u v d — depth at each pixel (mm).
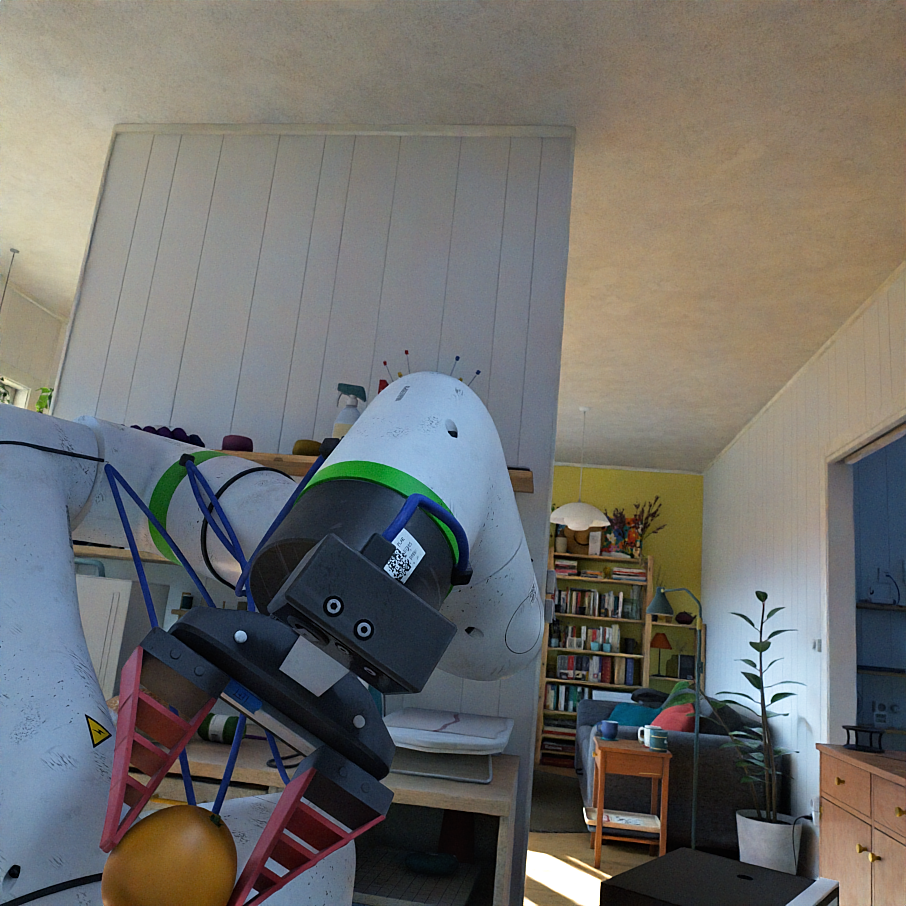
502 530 500
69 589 620
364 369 2315
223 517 680
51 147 2788
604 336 4070
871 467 4301
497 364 2270
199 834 288
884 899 1993
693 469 6914
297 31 2116
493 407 2240
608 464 7040
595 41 2051
